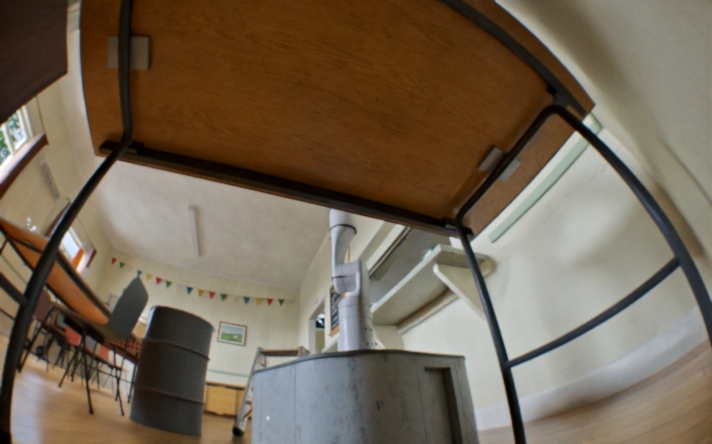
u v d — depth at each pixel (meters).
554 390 0.727
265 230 4.571
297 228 4.582
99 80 0.336
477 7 0.327
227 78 0.410
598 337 0.644
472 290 1.259
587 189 0.822
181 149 0.511
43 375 0.663
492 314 0.518
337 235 0.833
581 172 0.857
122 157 0.456
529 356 0.394
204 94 0.426
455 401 0.435
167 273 5.099
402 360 0.405
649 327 0.454
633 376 0.439
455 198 0.690
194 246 4.696
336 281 0.758
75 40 1.496
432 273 1.364
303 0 0.322
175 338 1.197
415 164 0.598
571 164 0.904
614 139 0.694
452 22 0.354
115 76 0.344
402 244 2.743
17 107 0.230
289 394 0.407
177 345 1.173
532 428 0.610
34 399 0.242
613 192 0.700
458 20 0.350
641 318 0.496
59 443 0.145
